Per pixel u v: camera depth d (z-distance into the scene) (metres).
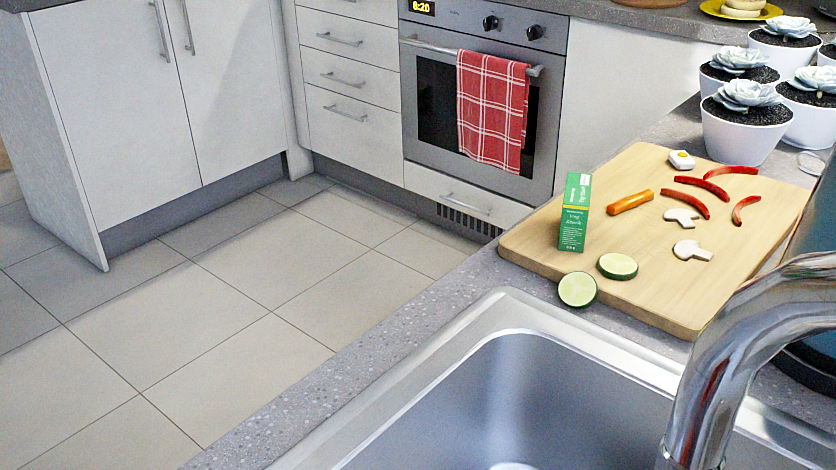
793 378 0.615
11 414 1.815
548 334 0.671
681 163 0.907
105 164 2.213
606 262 0.731
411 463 0.627
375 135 2.472
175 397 1.855
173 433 1.750
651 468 0.644
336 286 2.256
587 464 0.698
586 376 0.656
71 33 1.996
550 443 0.723
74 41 2.010
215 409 1.816
